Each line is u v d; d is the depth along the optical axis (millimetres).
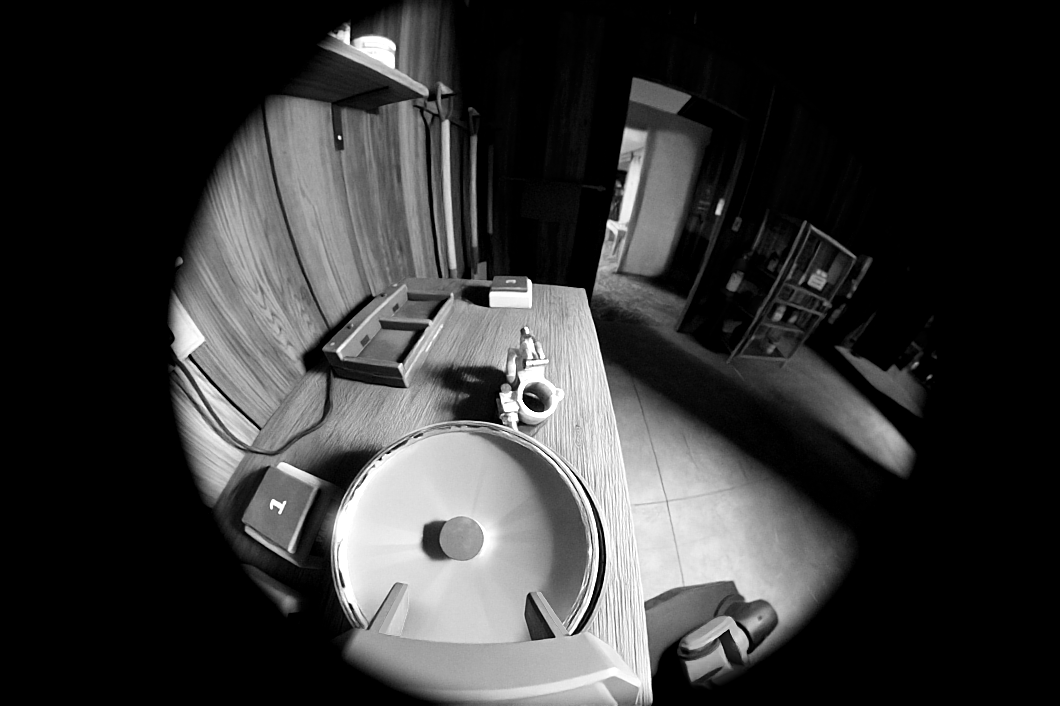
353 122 296
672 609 477
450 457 216
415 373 370
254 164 143
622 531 222
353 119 291
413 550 143
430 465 205
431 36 355
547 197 1394
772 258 1456
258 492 124
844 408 1501
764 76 682
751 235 1542
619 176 26517
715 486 1016
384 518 154
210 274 128
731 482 1027
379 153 417
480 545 153
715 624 350
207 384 132
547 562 151
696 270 4190
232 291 168
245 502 132
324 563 131
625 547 206
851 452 1068
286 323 281
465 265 1307
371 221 475
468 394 363
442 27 369
